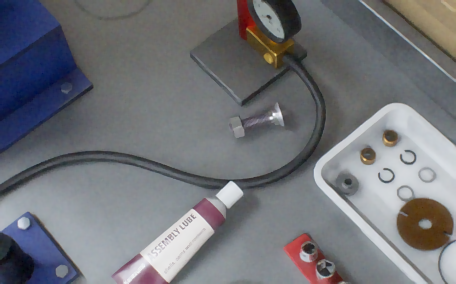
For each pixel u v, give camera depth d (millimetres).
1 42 865
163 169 878
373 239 819
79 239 856
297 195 868
